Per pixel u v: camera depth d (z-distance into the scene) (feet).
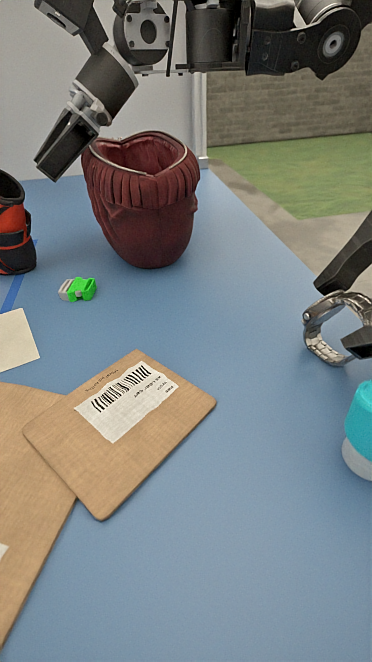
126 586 0.595
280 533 0.650
